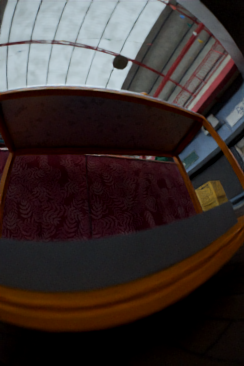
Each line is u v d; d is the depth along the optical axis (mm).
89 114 519
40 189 585
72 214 590
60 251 180
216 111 4156
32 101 376
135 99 471
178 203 931
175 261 224
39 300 91
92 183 740
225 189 3987
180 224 281
